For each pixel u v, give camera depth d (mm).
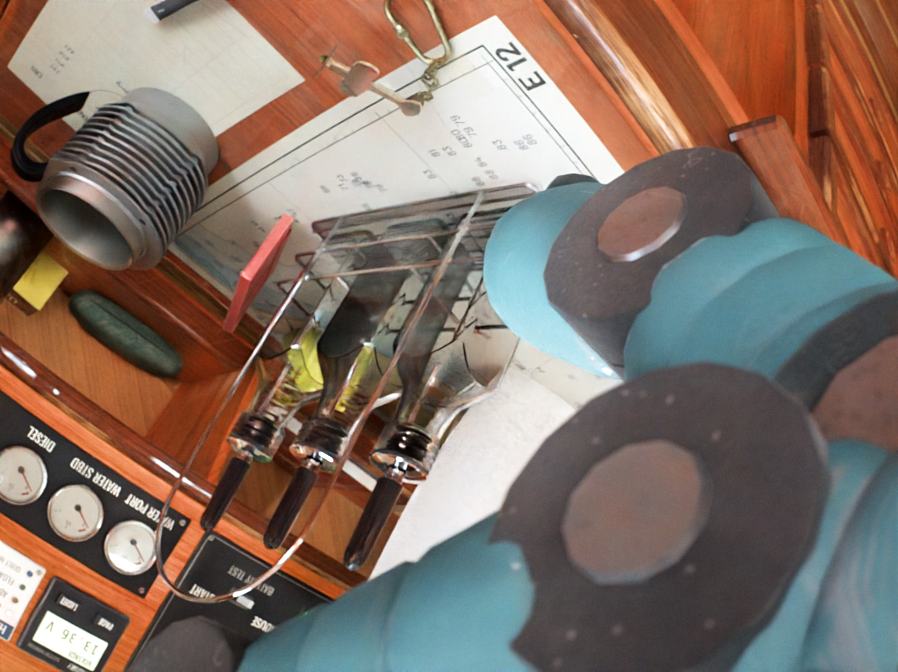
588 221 65
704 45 697
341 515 1075
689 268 50
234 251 595
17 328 787
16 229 624
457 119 390
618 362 60
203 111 456
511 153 397
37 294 740
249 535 652
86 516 551
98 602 548
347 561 331
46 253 751
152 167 422
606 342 58
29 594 510
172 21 391
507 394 582
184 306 702
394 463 350
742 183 53
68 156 398
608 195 66
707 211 54
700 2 775
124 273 660
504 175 414
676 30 380
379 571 557
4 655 491
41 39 439
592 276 59
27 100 511
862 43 968
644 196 60
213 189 530
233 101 438
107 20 405
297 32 373
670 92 311
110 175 400
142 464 583
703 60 400
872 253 579
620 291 55
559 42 323
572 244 64
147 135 426
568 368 561
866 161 631
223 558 631
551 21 315
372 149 435
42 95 498
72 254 725
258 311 671
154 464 588
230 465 422
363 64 339
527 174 407
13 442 516
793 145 339
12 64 474
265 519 652
